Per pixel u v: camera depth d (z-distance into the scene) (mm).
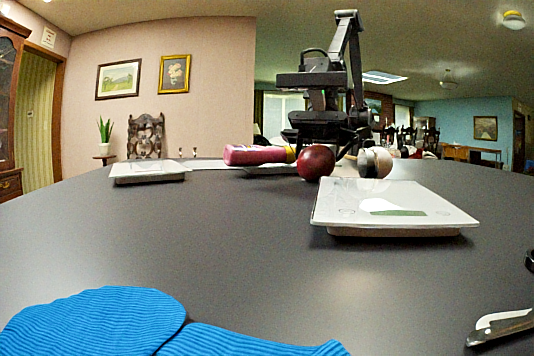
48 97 2319
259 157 516
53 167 2388
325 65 448
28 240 146
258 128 6659
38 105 2294
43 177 2460
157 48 2550
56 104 2279
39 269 112
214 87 2752
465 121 5681
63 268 124
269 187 430
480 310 85
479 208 271
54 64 2257
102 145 2344
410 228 195
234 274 155
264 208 308
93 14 1904
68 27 1971
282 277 153
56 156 2381
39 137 2369
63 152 2492
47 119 2365
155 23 2484
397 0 1863
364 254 180
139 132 2672
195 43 2626
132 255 166
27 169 2377
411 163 892
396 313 105
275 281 148
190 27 2578
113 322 87
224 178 509
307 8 2414
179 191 385
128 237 197
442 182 483
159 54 2569
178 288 133
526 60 1887
